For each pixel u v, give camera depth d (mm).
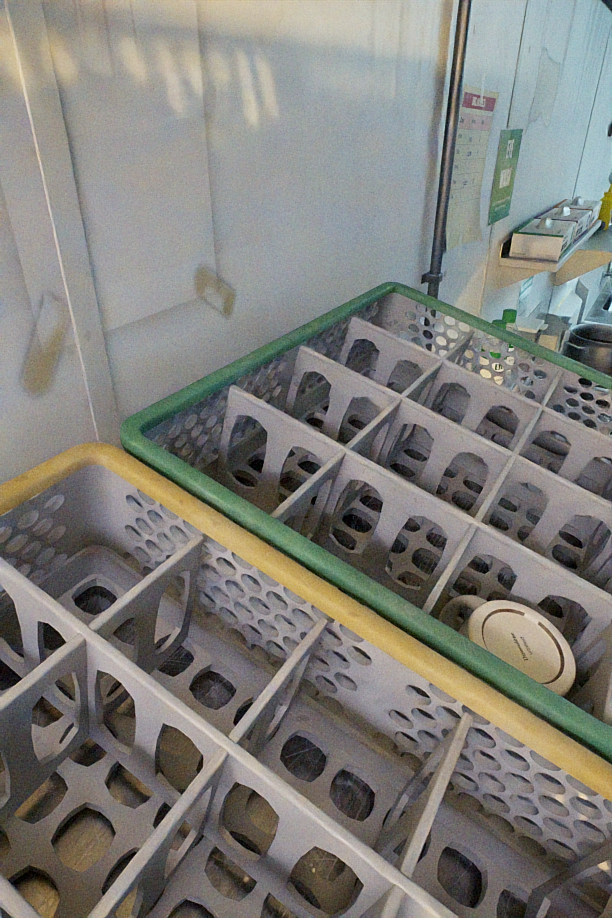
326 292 766
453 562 398
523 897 357
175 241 506
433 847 361
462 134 1037
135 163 446
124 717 381
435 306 741
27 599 317
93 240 433
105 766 355
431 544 599
